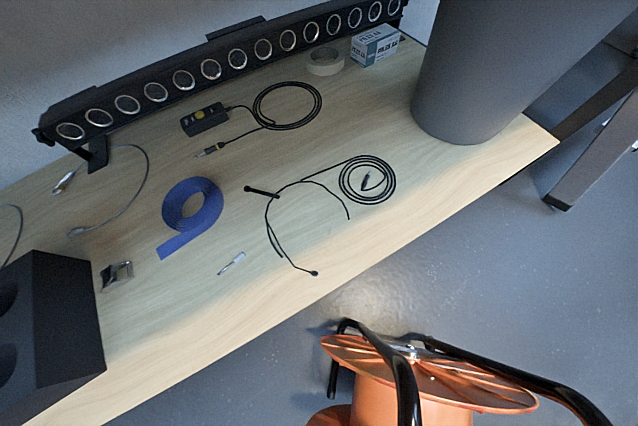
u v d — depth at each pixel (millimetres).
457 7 252
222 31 444
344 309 477
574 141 642
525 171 604
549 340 421
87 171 447
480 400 182
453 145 413
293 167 412
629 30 927
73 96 395
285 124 459
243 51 436
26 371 203
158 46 439
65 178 439
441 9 283
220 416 402
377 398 236
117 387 268
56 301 265
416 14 703
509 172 379
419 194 370
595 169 425
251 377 429
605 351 401
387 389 233
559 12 192
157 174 427
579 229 519
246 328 295
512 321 443
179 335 295
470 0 233
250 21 456
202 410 407
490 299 465
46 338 231
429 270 502
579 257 489
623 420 349
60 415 253
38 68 357
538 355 411
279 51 474
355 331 457
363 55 513
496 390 222
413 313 465
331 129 449
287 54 482
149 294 322
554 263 488
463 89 311
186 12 419
